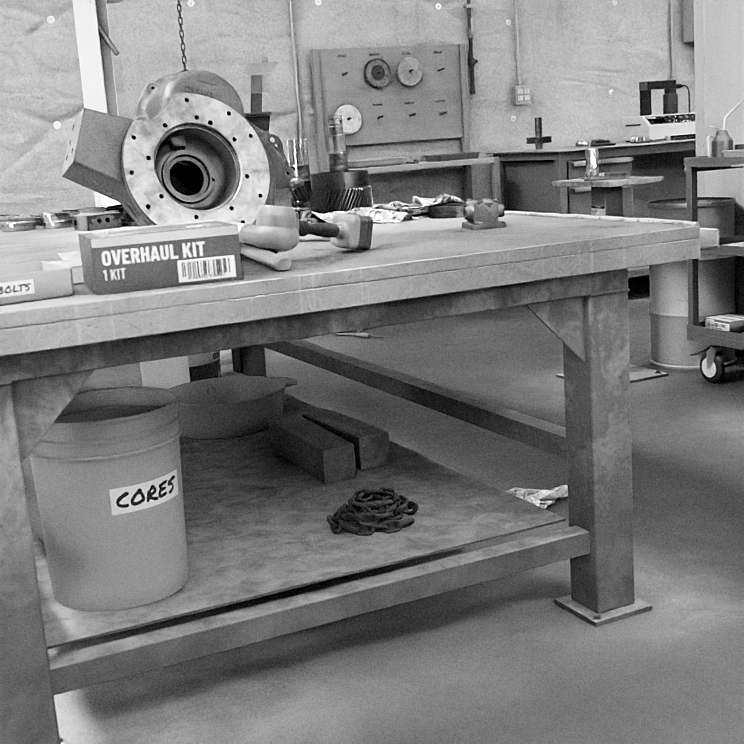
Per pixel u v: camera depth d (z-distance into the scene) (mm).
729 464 3437
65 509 2115
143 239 1839
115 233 1882
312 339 6049
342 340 5958
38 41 5576
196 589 2231
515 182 6644
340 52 6227
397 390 3190
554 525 3025
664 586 2586
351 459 2863
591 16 6971
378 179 6493
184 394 3615
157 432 2128
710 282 4635
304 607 2140
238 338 1980
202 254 1876
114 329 1780
